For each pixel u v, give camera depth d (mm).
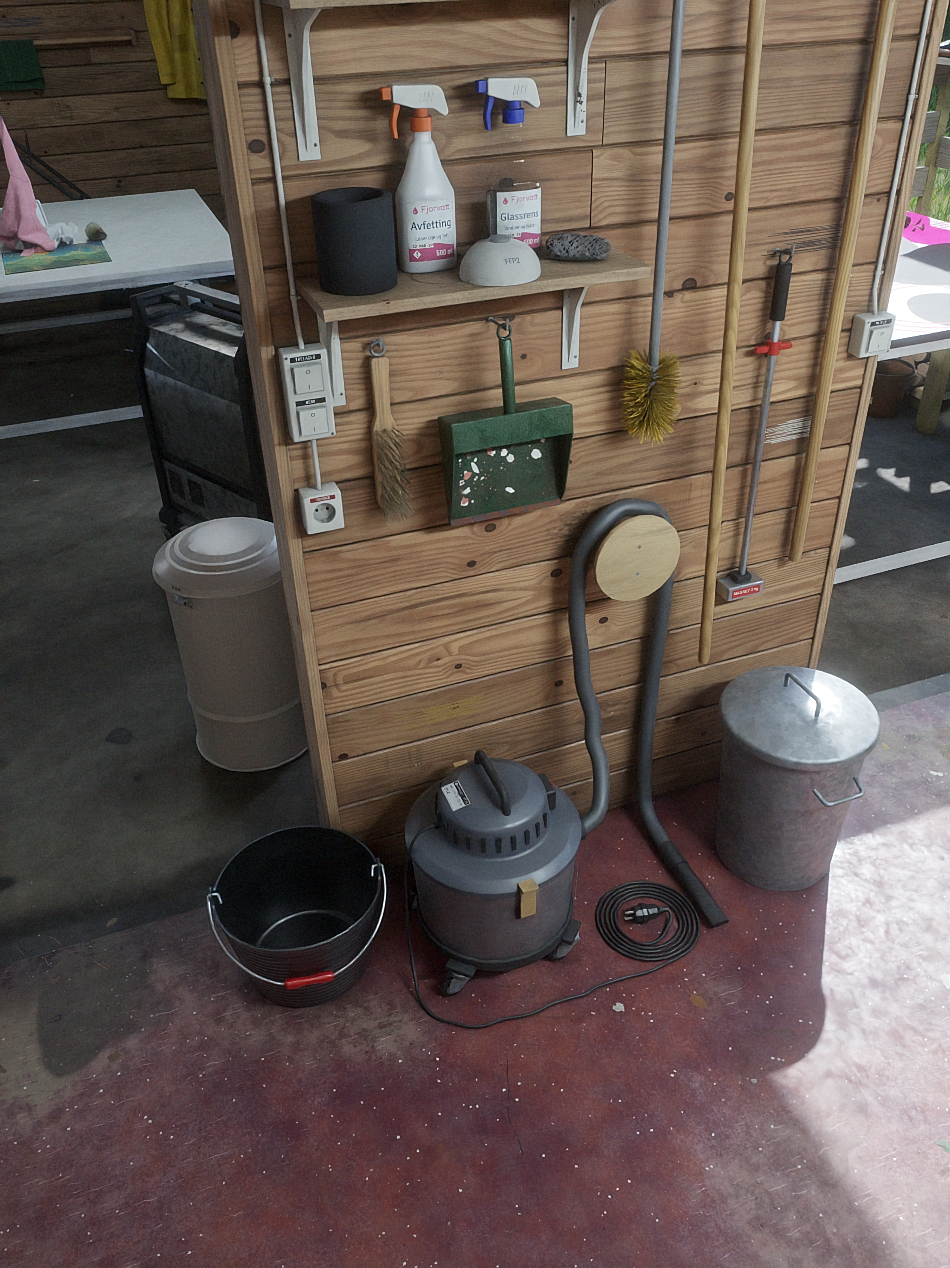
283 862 2222
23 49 5273
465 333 1747
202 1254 1705
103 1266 1694
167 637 3218
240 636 2462
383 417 1749
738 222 1728
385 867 2357
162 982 2153
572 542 2059
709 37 1631
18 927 2284
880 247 1945
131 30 5387
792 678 2171
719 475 1963
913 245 3355
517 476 1869
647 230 1766
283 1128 1882
